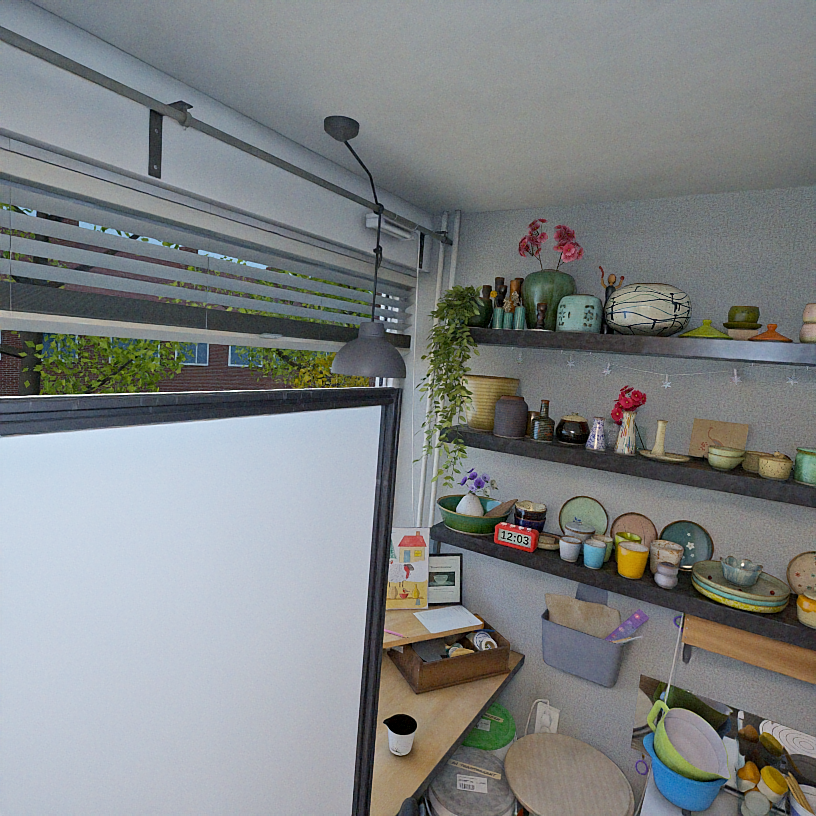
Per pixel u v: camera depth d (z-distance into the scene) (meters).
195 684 0.482
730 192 1.609
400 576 2.003
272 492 0.538
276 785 0.602
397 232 1.820
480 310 1.816
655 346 1.505
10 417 0.315
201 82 1.184
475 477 1.931
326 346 1.771
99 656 0.399
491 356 2.052
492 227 2.021
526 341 1.705
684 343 1.465
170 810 0.476
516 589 2.048
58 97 0.988
